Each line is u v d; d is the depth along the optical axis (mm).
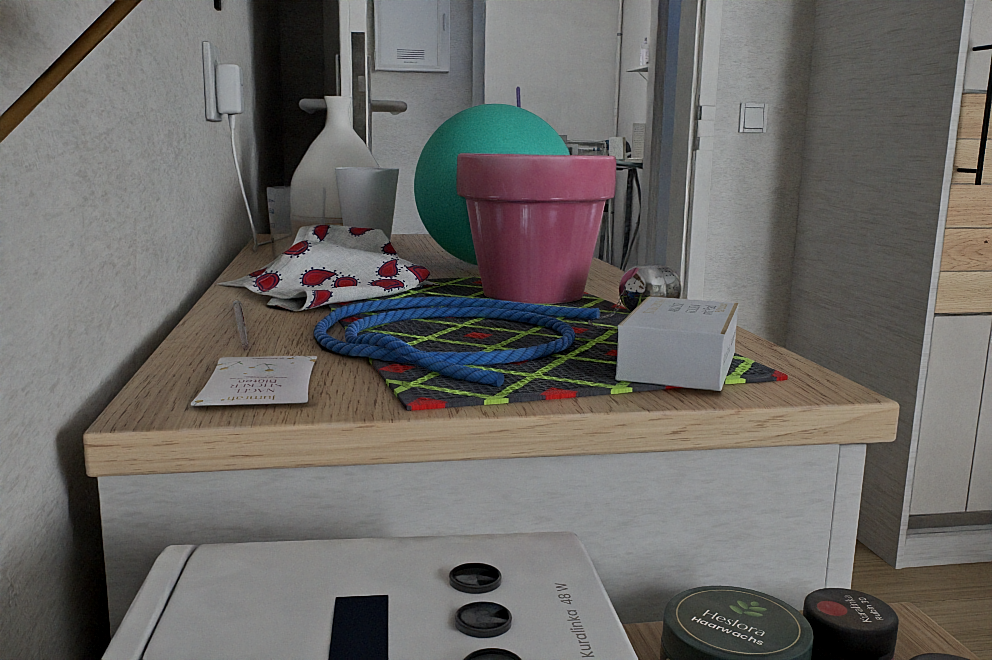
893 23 2100
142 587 310
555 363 567
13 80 406
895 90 2098
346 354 582
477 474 475
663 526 501
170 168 774
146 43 687
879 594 2014
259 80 1647
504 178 720
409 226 4161
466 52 4035
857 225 2264
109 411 464
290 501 461
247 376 515
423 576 320
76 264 496
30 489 417
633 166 5054
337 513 467
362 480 465
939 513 2182
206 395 482
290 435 447
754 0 2411
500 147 898
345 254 818
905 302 2076
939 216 1954
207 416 458
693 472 497
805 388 529
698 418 483
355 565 327
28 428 416
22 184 414
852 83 2273
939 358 2083
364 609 296
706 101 2433
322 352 597
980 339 2090
